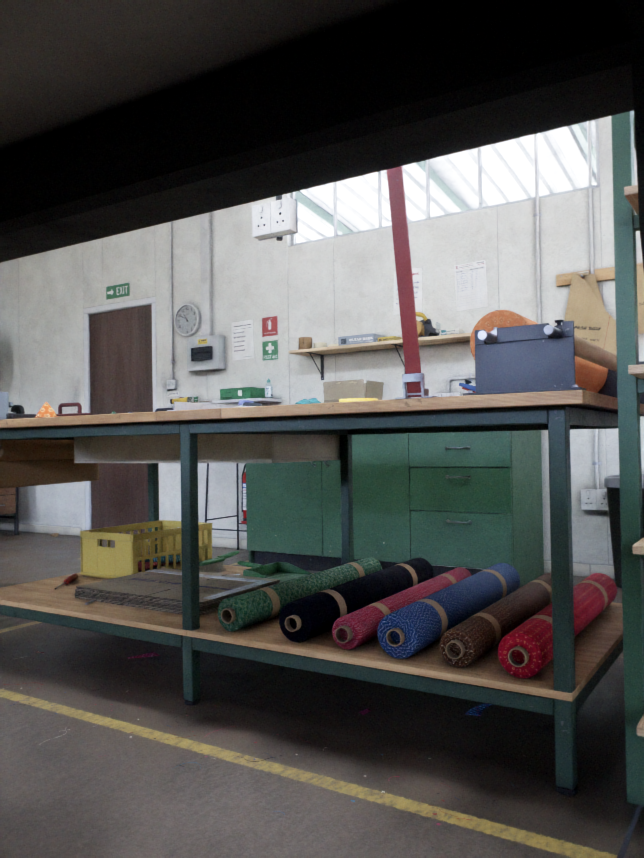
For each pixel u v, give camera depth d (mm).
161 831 1499
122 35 243
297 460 2801
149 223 322
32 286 6956
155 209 303
